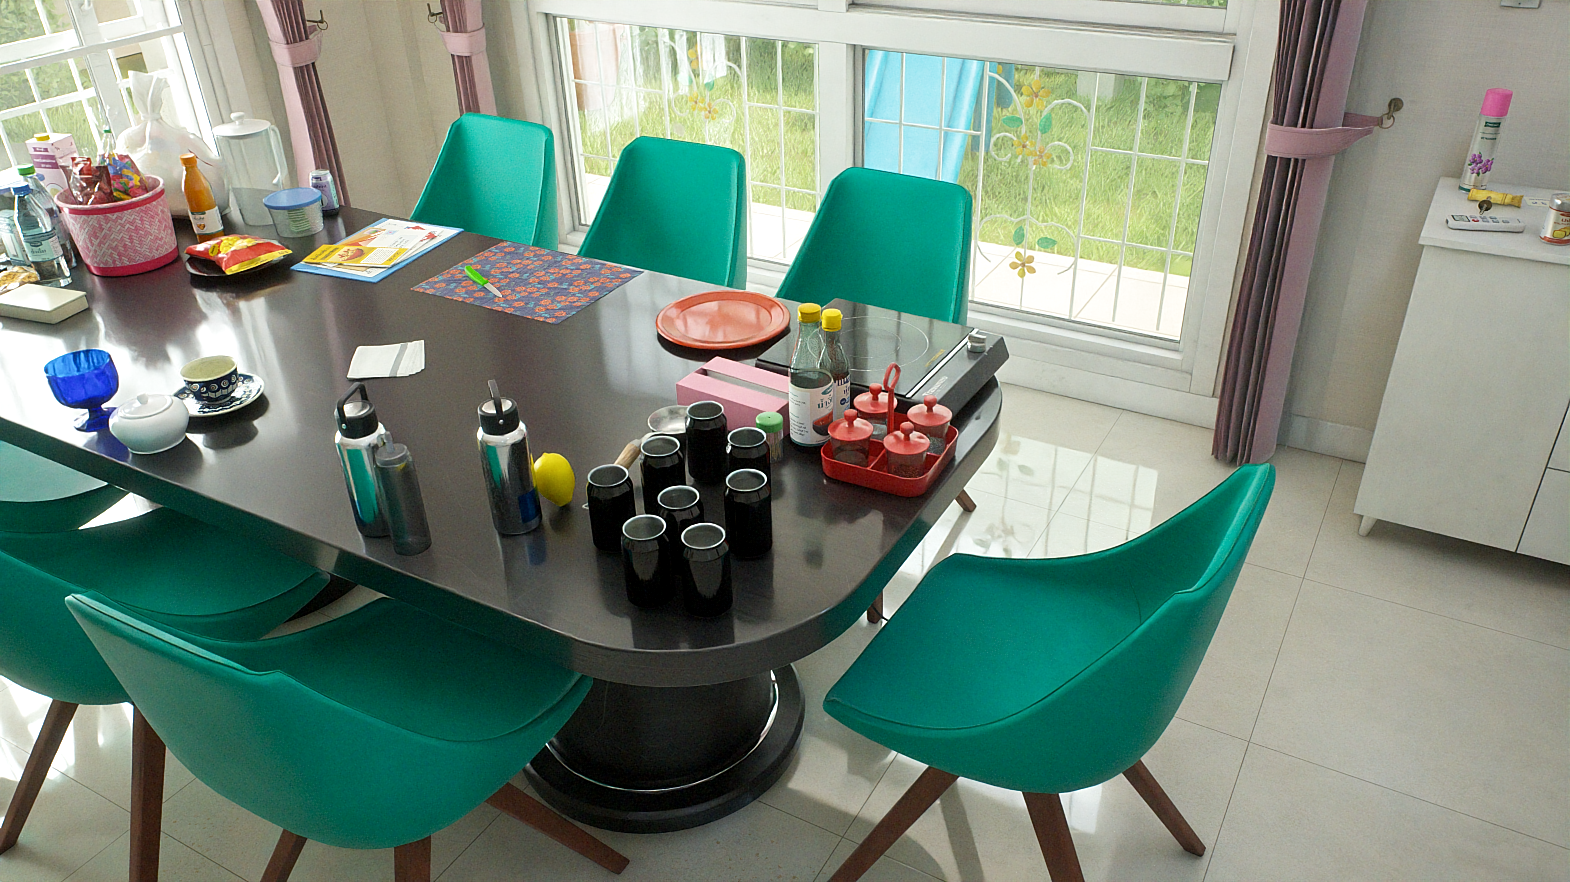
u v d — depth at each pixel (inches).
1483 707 96.51
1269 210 112.65
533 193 129.13
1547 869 83.17
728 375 80.89
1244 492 67.58
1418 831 86.19
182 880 85.72
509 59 161.43
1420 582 110.27
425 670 77.46
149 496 78.13
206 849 88.02
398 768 61.31
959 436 77.72
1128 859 84.74
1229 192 121.45
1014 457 130.73
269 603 81.32
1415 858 84.20
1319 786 89.96
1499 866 83.47
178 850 88.03
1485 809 87.73
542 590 65.14
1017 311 142.92
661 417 79.43
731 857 85.86
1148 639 59.18
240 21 151.66
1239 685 99.39
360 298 99.54
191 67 151.44
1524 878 82.59
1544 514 105.04
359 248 107.80
